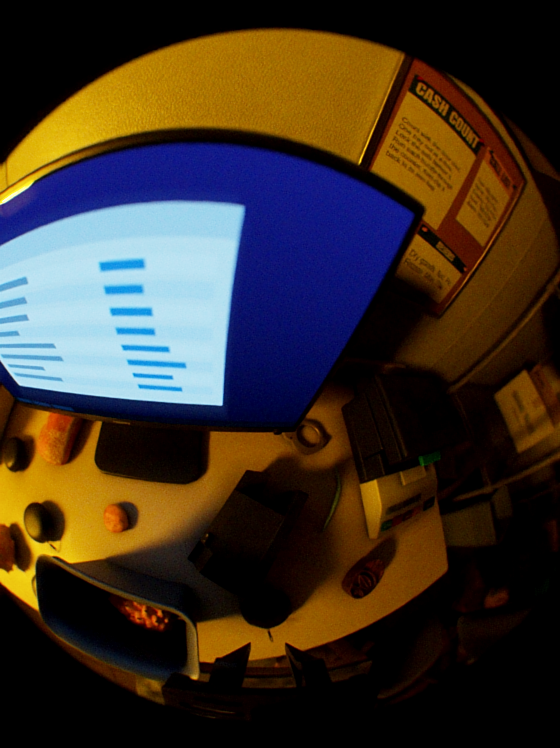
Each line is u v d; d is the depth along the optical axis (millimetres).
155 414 208
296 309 129
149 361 146
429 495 320
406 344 509
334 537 287
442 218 207
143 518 232
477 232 207
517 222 150
